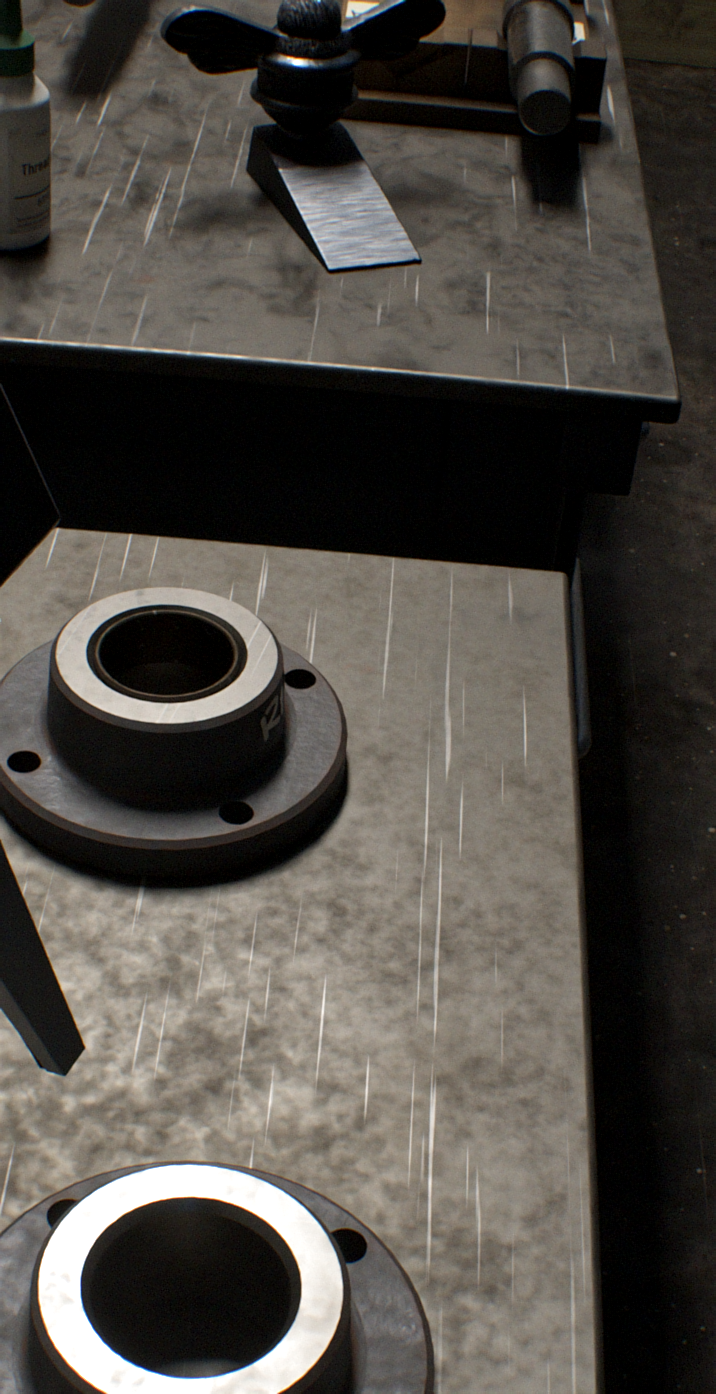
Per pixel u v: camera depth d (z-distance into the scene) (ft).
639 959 5.792
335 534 2.874
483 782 2.042
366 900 1.897
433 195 2.826
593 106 3.021
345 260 2.620
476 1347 1.519
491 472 2.595
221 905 1.877
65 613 2.209
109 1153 1.640
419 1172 1.650
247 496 2.840
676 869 6.102
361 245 2.645
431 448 2.615
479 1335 1.528
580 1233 1.612
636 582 7.275
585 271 2.673
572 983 1.832
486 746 2.086
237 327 2.475
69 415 2.608
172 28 2.617
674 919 5.932
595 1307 1.557
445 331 2.507
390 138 2.978
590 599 7.169
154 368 2.427
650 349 2.515
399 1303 1.491
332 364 2.421
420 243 2.699
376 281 2.600
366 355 2.443
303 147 2.761
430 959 1.843
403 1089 1.719
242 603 2.248
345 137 2.792
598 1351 1.524
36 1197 1.599
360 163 2.759
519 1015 1.797
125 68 3.133
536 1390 1.492
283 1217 1.444
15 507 0.975
